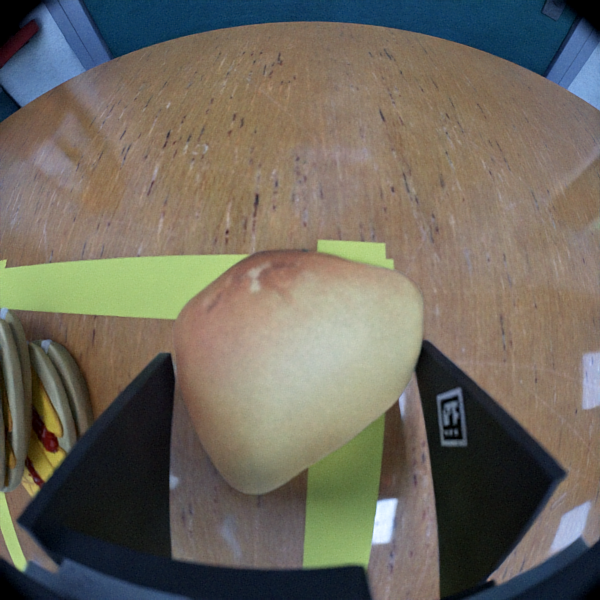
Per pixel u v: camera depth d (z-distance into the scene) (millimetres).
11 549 96
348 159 150
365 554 109
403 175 147
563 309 130
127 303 136
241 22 353
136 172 154
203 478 119
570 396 119
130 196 150
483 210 143
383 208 143
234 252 140
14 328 94
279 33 186
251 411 79
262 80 168
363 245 139
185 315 94
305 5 320
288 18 351
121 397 68
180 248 142
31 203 157
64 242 147
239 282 93
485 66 177
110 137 164
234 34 189
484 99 164
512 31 270
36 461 89
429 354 90
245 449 79
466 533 55
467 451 63
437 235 140
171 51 189
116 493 51
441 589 57
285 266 96
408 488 116
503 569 98
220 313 87
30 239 150
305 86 165
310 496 116
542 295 132
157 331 133
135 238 144
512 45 304
